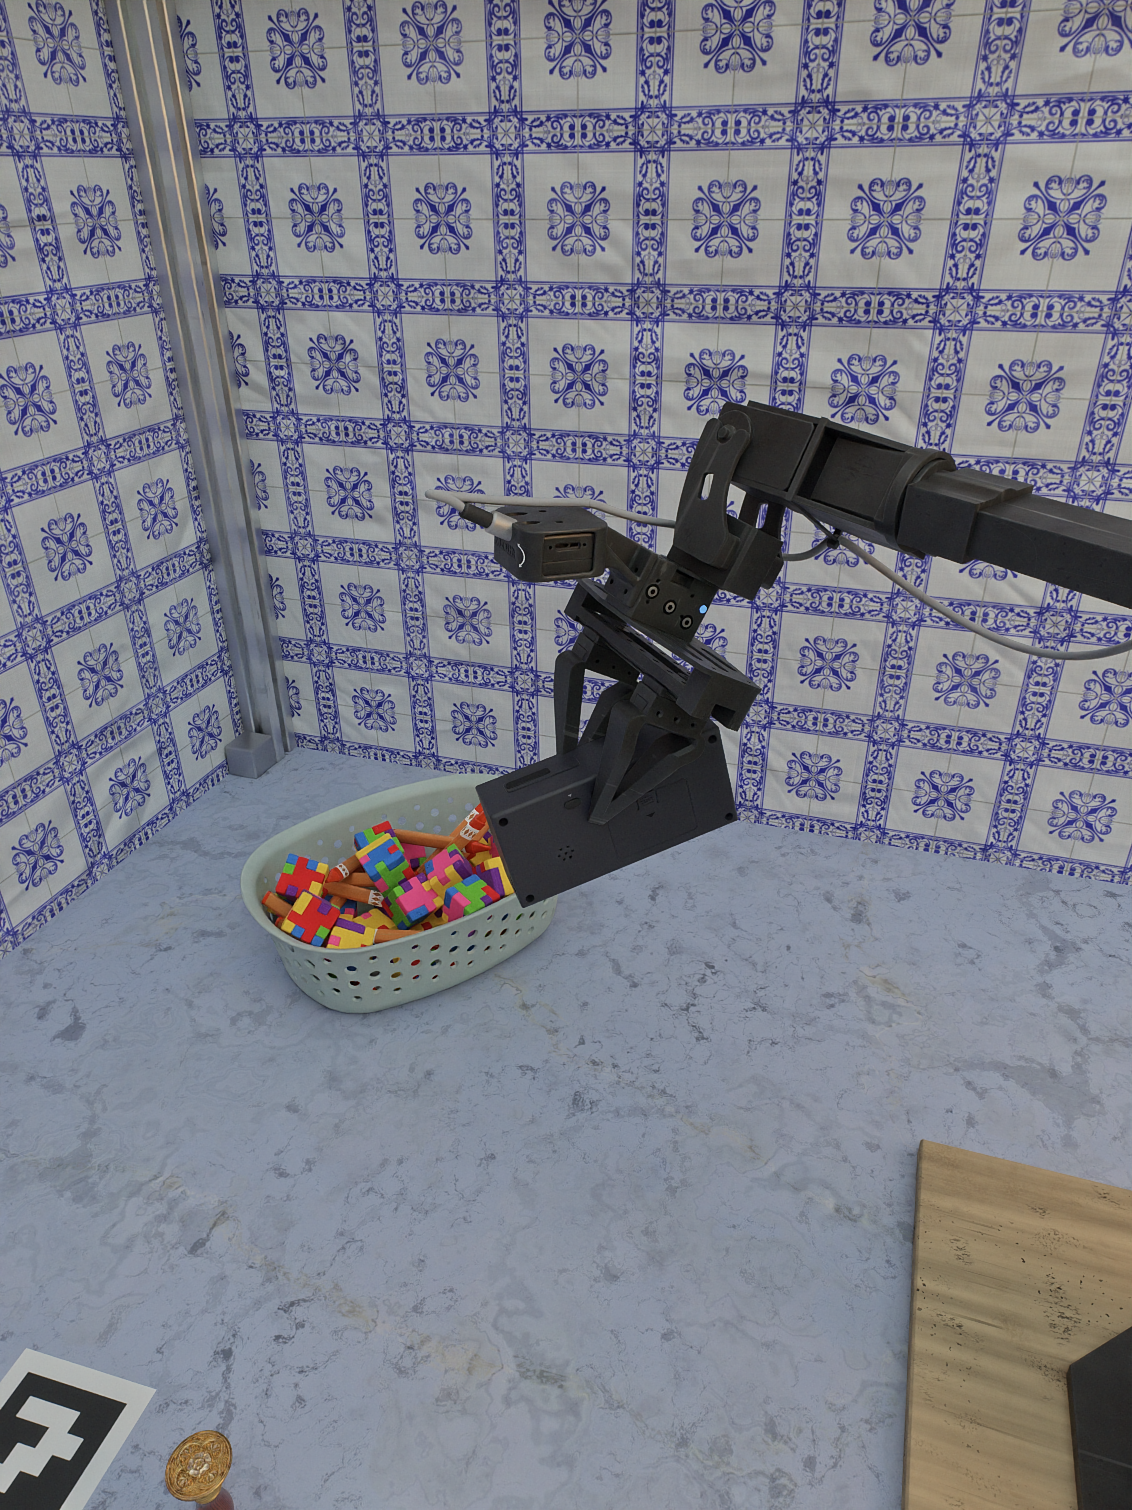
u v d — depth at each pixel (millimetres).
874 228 772
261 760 1142
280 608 1116
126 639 966
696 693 503
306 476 1028
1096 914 920
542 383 907
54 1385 572
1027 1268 608
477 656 1065
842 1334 592
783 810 1036
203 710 1091
